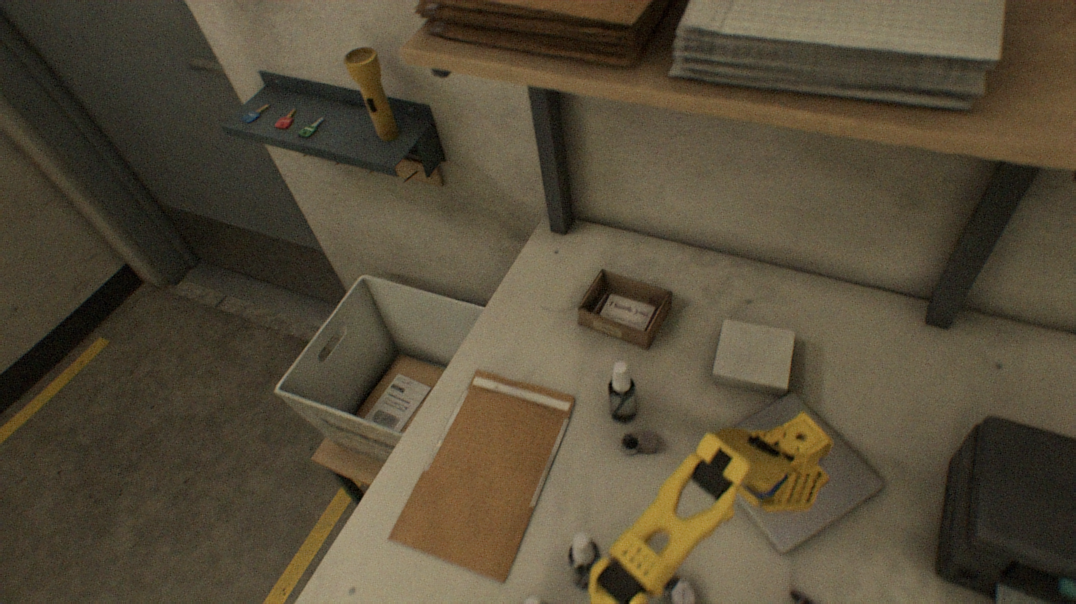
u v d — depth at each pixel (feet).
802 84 1.918
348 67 3.486
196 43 5.215
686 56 1.963
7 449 7.100
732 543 2.722
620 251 3.775
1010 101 1.804
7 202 6.922
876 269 3.344
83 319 7.872
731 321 3.262
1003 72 1.879
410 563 2.829
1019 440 2.419
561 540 2.809
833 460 2.839
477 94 3.620
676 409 3.119
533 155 3.775
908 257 3.212
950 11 1.808
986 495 2.320
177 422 7.045
